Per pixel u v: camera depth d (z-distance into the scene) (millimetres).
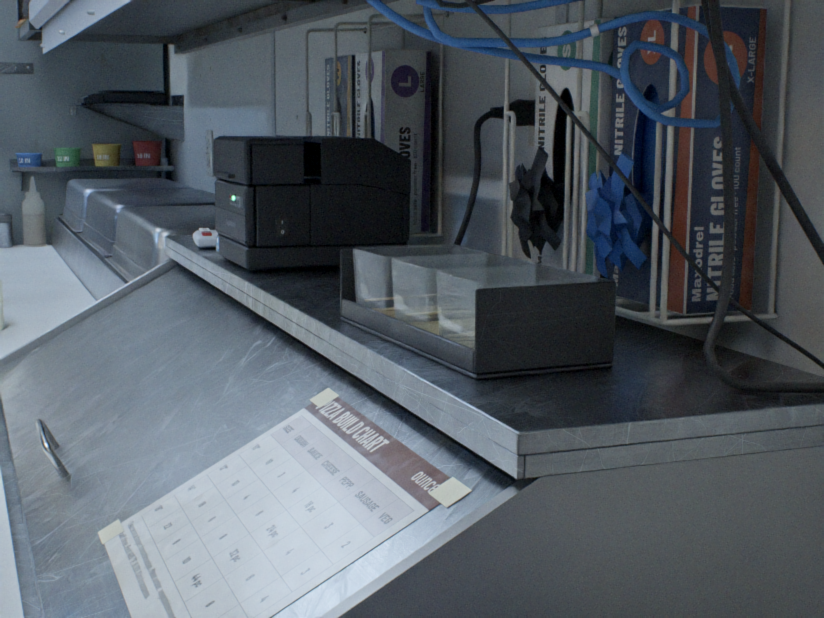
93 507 1025
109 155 3390
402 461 824
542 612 707
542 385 798
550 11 1308
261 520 844
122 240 2222
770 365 868
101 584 874
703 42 924
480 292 803
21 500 1138
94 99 3256
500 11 792
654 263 942
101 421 1241
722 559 748
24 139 3392
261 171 1336
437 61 1614
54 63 3390
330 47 2055
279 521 829
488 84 1467
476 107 1503
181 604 786
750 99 946
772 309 968
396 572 674
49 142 3417
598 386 796
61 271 2810
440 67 1585
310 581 733
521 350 822
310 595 719
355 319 1011
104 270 2338
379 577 678
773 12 959
